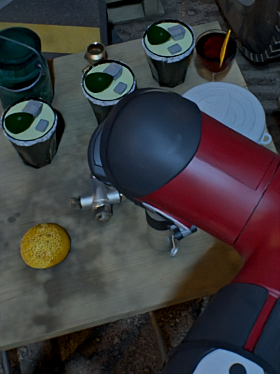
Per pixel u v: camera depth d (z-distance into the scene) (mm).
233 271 1187
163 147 615
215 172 616
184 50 1333
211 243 1217
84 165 1316
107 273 1196
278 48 2147
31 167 1319
